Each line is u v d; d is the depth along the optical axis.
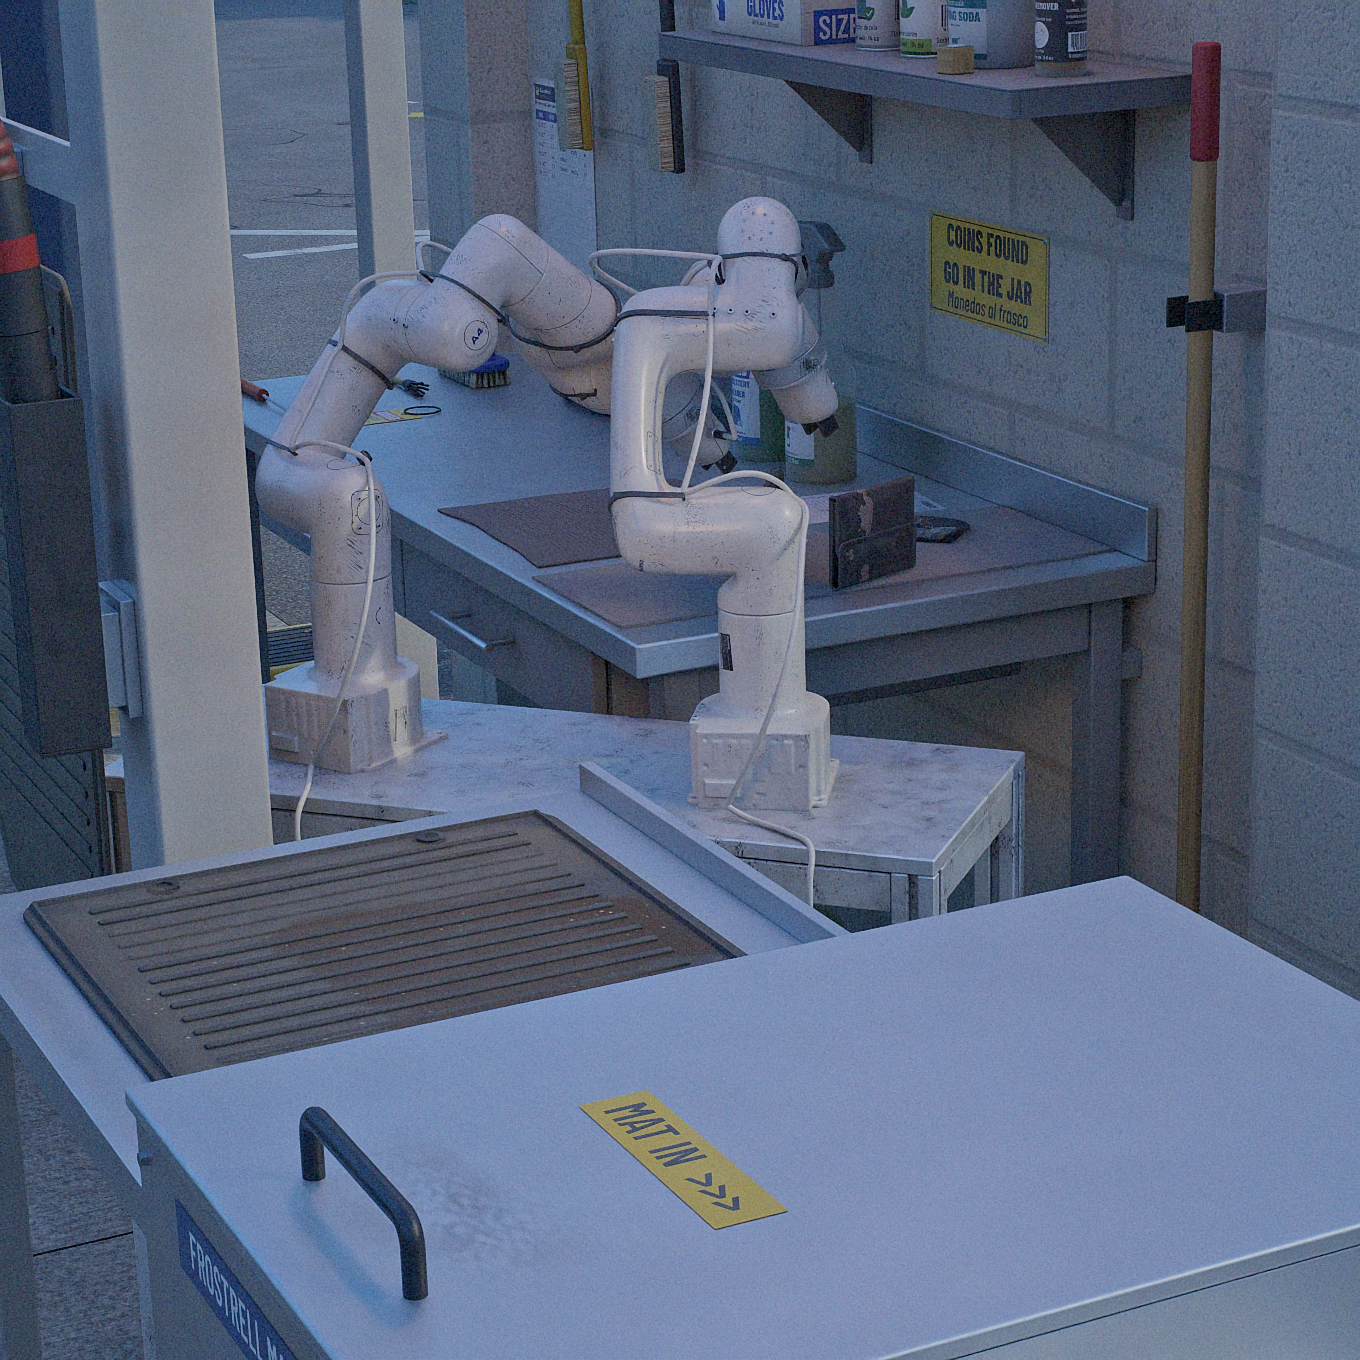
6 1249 2.396
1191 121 2.994
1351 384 2.799
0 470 2.490
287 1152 1.571
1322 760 2.927
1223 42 3.060
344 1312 1.409
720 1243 1.463
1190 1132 1.564
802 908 2.240
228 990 2.167
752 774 2.800
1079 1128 1.572
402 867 2.390
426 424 4.071
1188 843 3.204
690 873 2.381
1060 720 3.537
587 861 2.397
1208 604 3.233
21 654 2.524
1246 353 3.105
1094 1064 1.647
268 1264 1.456
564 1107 1.614
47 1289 3.694
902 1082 1.632
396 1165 1.553
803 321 2.859
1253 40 3.015
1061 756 3.548
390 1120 1.605
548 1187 1.525
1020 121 3.418
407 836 2.459
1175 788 3.344
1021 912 1.861
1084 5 3.097
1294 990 1.736
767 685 2.814
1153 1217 1.477
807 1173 1.532
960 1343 1.374
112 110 2.382
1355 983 2.934
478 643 3.423
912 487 3.260
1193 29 3.101
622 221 4.410
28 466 2.446
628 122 4.341
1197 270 3.029
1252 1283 1.449
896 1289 1.415
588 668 3.261
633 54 4.292
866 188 3.755
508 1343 1.378
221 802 2.570
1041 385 3.463
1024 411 3.505
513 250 2.967
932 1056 1.663
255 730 2.567
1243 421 3.127
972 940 1.821
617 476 2.802
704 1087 1.633
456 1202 1.512
